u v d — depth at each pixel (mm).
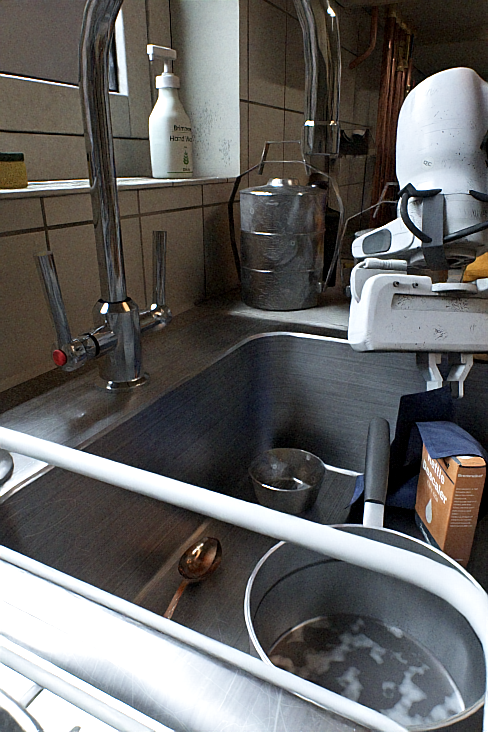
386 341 487
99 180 424
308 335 641
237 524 127
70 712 208
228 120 824
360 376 623
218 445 586
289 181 719
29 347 520
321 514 587
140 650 228
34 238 504
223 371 579
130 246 633
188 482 536
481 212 494
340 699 133
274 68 893
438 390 511
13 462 370
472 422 579
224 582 492
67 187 526
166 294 717
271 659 414
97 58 392
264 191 695
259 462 631
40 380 514
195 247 763
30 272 506
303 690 136
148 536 482
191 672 218
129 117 773
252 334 642
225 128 831
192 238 752
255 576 372
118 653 226
